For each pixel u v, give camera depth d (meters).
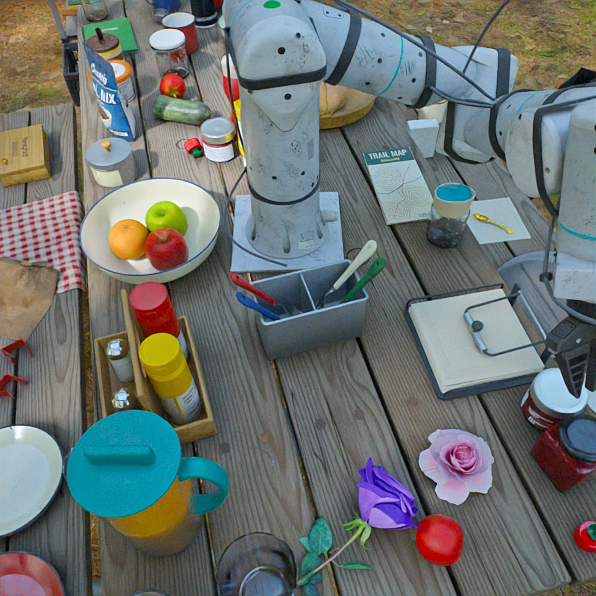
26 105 2.717
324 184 1.180
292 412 0.862
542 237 1.490
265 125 0.834
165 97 1.303
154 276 0.954
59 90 2.788
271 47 0.723
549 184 0.608
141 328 0.812
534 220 1.529
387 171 1.191
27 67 2.929
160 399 0.790
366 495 0.704
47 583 0.996
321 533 0.746
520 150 0.636
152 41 1.368
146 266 1.050
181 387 0.766
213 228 1.070
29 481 1.118
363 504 0.711
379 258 0.840
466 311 0.927
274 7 0.746
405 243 1.070
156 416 0.633
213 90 1.408
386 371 0.901
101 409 0.875
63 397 1.241
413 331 0.941
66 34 2.792
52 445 1.148
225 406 0.872
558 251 0.607
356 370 0.904
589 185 0.537
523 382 0.877
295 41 0.724
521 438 0.825
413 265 1.040
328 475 0.800
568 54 2.846
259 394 0.883
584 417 0.737
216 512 0.773
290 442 0.832
